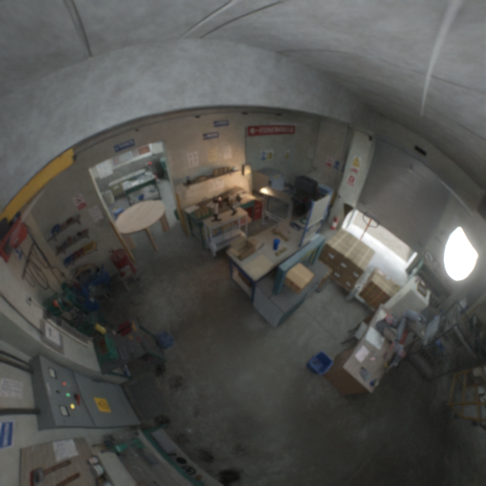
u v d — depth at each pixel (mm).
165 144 2503
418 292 1397
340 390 1673
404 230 2913
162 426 1294
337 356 2013
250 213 4436
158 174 6897
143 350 1627
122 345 1628
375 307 2460
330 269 2851
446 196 1539
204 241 3704
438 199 1793
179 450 999
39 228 1540
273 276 2355
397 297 1779
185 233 4054
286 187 4503
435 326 1309
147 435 874
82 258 2530
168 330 2433
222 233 3894
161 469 448
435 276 2094
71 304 1682
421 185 2103
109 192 5589
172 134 2461
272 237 2891
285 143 4205
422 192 2148
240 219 4104
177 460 826
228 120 2891
